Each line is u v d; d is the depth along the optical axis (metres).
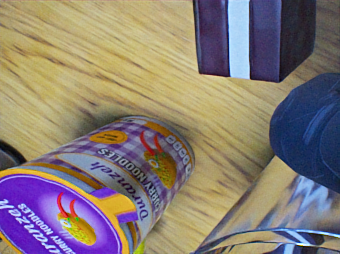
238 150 0.372
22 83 0.425
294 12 0.269
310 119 0.106
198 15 0.271
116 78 0.383
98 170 0.317
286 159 0.114
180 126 0.382
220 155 0.381
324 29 0.302
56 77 0.406
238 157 0.375
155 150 0.356
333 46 0.305
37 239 0.341
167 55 0.354
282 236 0.193
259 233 0.200
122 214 0.290
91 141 0.347
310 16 0.290
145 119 0.385
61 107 0.421
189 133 0.382
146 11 0.343
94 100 0.403
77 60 0.389
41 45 0.396
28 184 0.314
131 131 0.364
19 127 0.455
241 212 0.227
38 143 0.455
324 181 0.106
